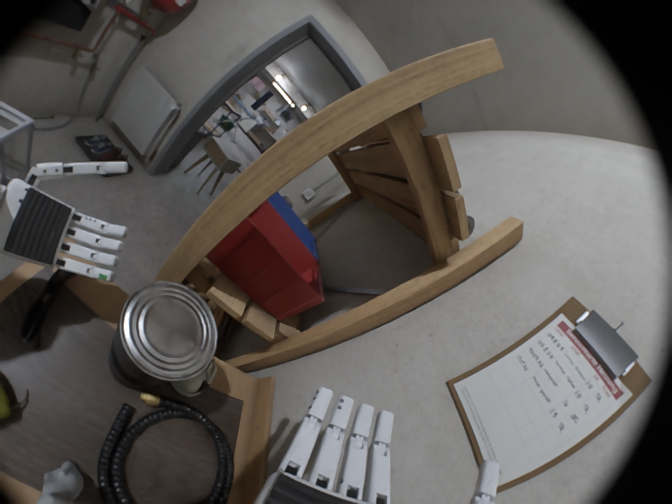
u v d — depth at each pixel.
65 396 0.084
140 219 1.043
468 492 0.069
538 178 0.222
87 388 0.116
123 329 0.097
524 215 0.226
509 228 0.203
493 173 0.360
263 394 0.360
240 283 0.339
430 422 0.163
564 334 0.090
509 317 0.172
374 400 0.238
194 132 1.238
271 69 2.752
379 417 0.115
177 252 0.232
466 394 0.155
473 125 0.596
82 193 0.630
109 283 0.213
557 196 0.166
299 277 0.327
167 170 1.455
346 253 0.607
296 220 0.572
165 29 0.467
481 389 0.145
